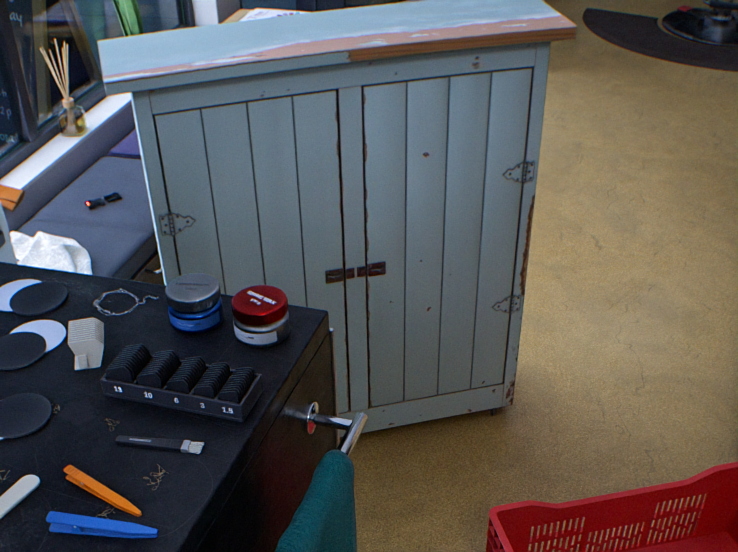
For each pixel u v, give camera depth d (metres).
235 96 1.671
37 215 2.279
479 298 2.126
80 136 2.585
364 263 1.988
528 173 1.928
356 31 1.713
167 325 1.216
